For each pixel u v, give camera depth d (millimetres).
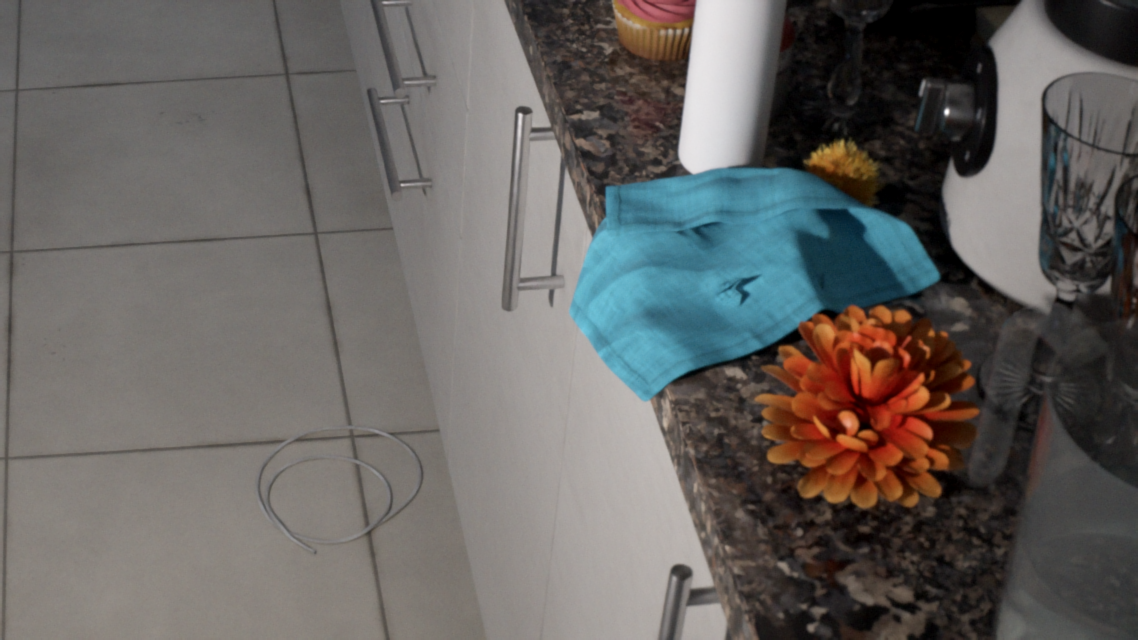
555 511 1488
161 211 2671
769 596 870
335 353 2422
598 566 1344
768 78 1092
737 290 1032
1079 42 961
